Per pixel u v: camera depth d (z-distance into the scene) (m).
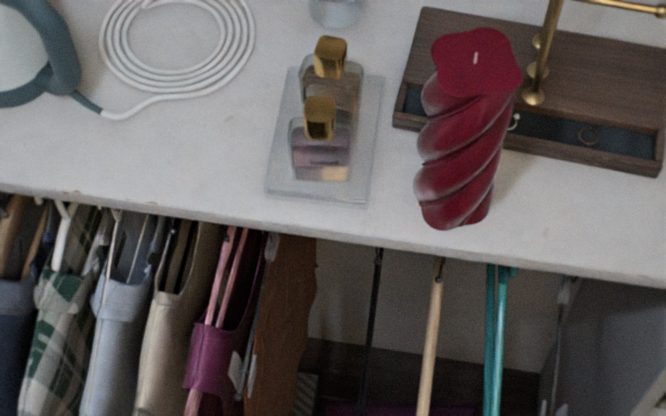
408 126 0.960
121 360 1.140
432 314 1.086
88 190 0.933
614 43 0.997
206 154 0.953
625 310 1.276
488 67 0.752
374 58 1.014
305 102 0.861
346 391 1.985
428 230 0.908
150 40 1.028
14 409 1.168
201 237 1.208
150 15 1.046
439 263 1.113
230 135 0.965
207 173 0.942
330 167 0.906
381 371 2.007
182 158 0.951
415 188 0.893
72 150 0.957
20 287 1.164
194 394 1.058
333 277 1.791
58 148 0.958
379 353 2.027
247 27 1.030
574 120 0.961
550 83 0.971
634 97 0.961
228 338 1.100
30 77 0.962
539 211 0.918
